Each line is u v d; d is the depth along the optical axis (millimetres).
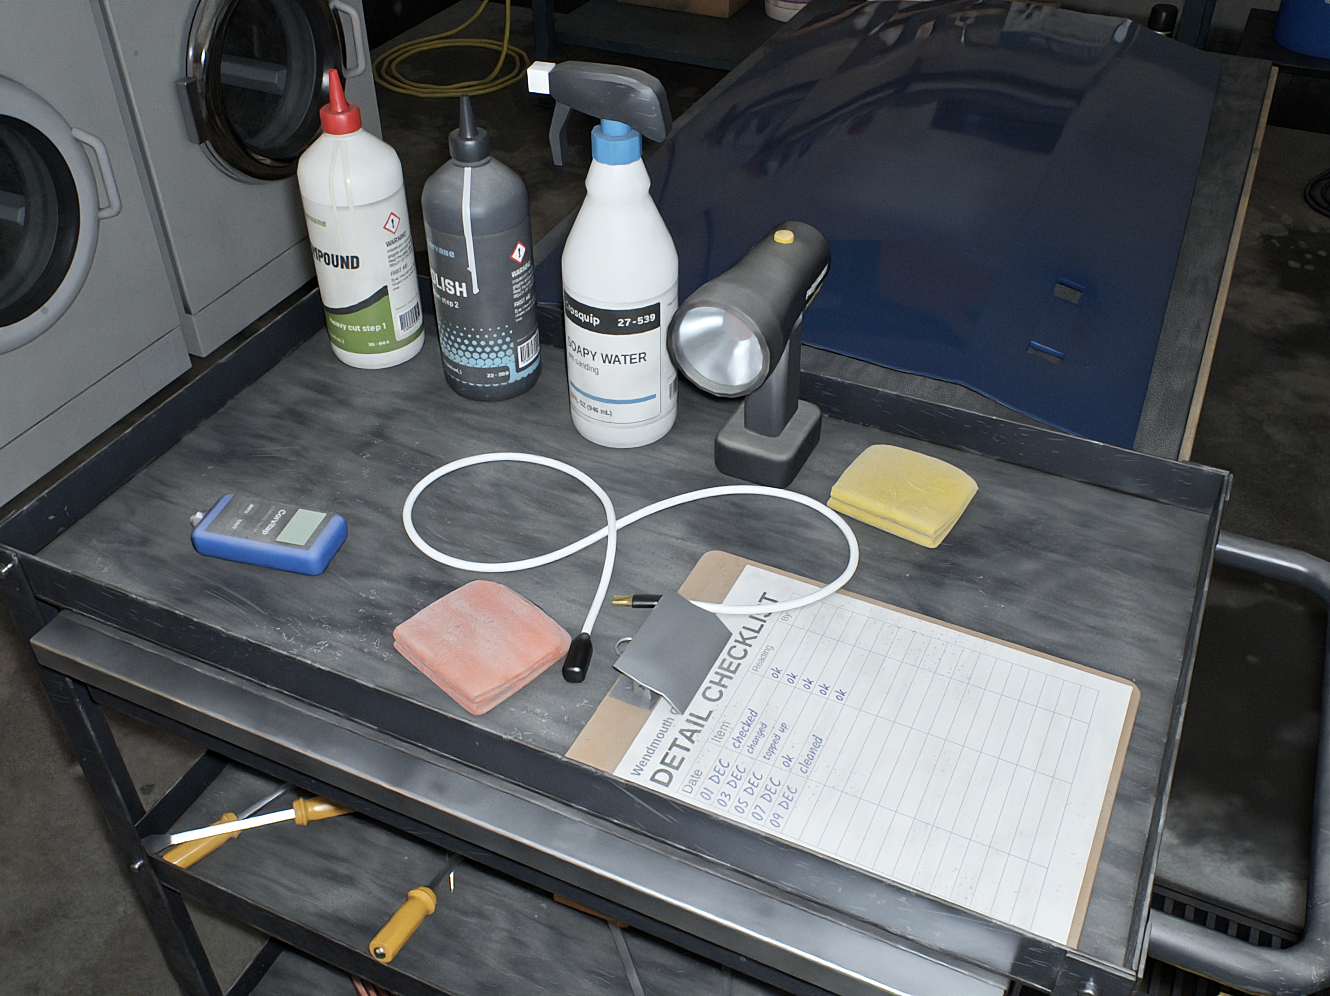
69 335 2255
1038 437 976
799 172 1459
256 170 2517
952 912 651
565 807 755
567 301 958
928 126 1547
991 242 1325
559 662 836
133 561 914
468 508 960
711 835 704
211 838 1119
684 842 720
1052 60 1742
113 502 967
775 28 3582
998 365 1171
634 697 806
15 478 2232
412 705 759
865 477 954
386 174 1013
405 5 4107
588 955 1053
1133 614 870
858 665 828
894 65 1724
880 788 750
